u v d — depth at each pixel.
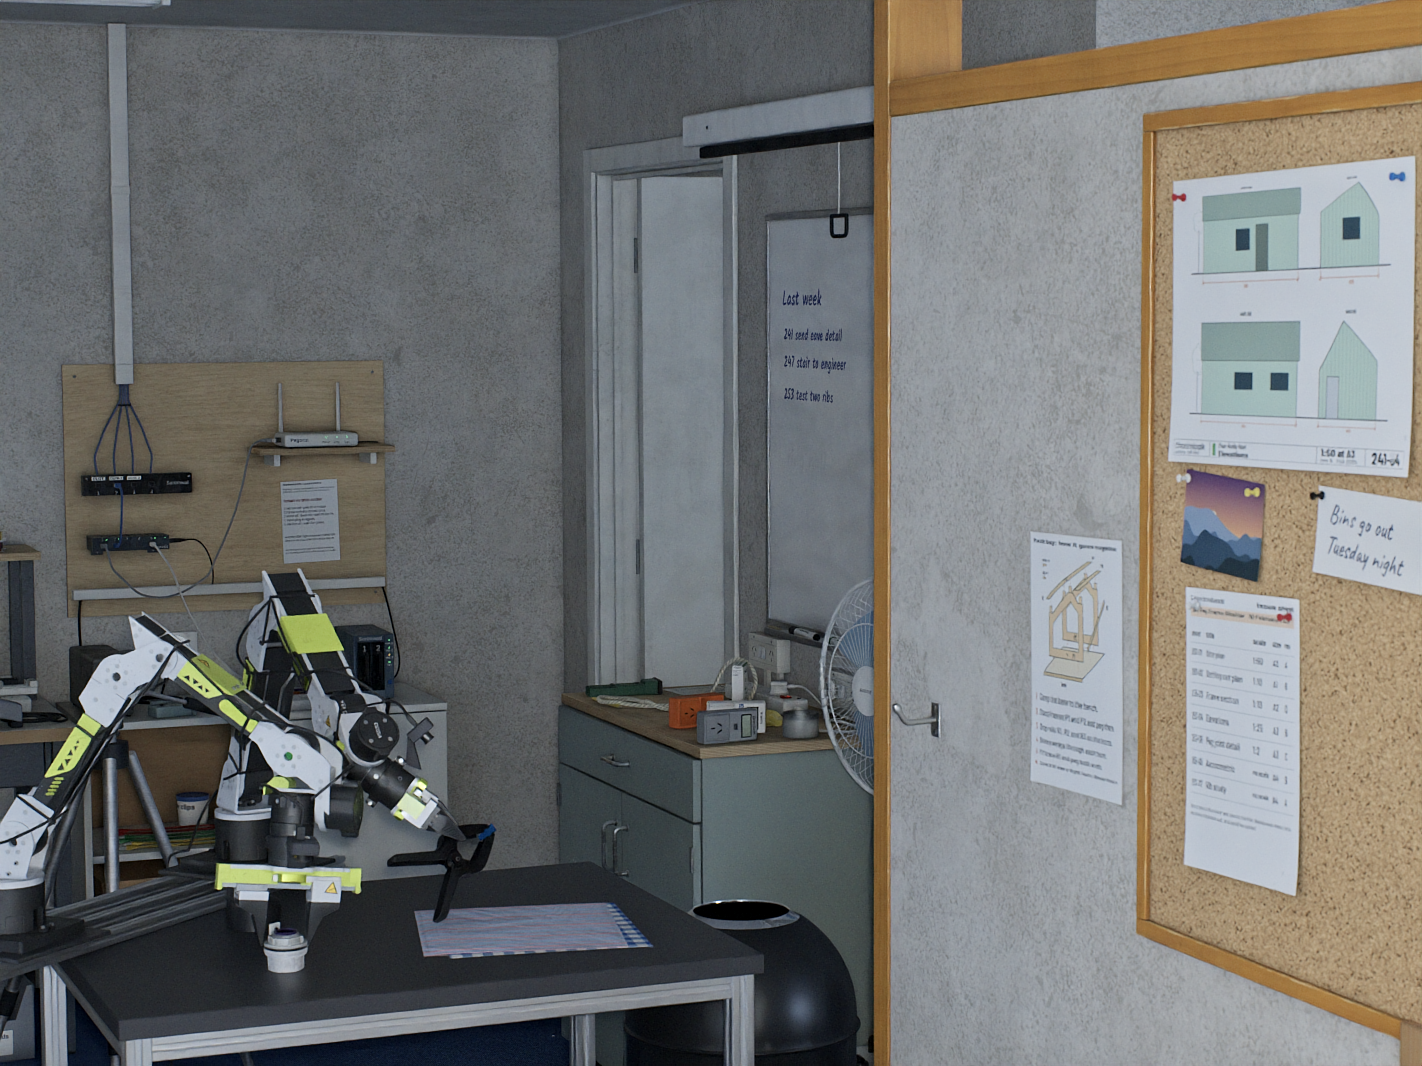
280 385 7.131
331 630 3.944
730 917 4.580
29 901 3.664
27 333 6.906
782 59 6.031
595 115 7.125
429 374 7.303
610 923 3.870
